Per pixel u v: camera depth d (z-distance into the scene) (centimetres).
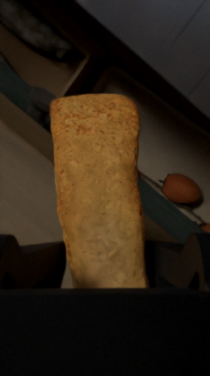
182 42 34.1
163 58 34.8
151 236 25.5
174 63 34.7
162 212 35.3
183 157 81.1
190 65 34.4
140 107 80.9
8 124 25.5
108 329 6.9
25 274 13.0
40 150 25.4
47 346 7.0
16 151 25.4
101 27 79.5
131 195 15.3
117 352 7.0
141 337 6.9
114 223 15.2
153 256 16.7
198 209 83.0
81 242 15.2
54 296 6.8
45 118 32.7
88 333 6.9
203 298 6.8
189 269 12.0
